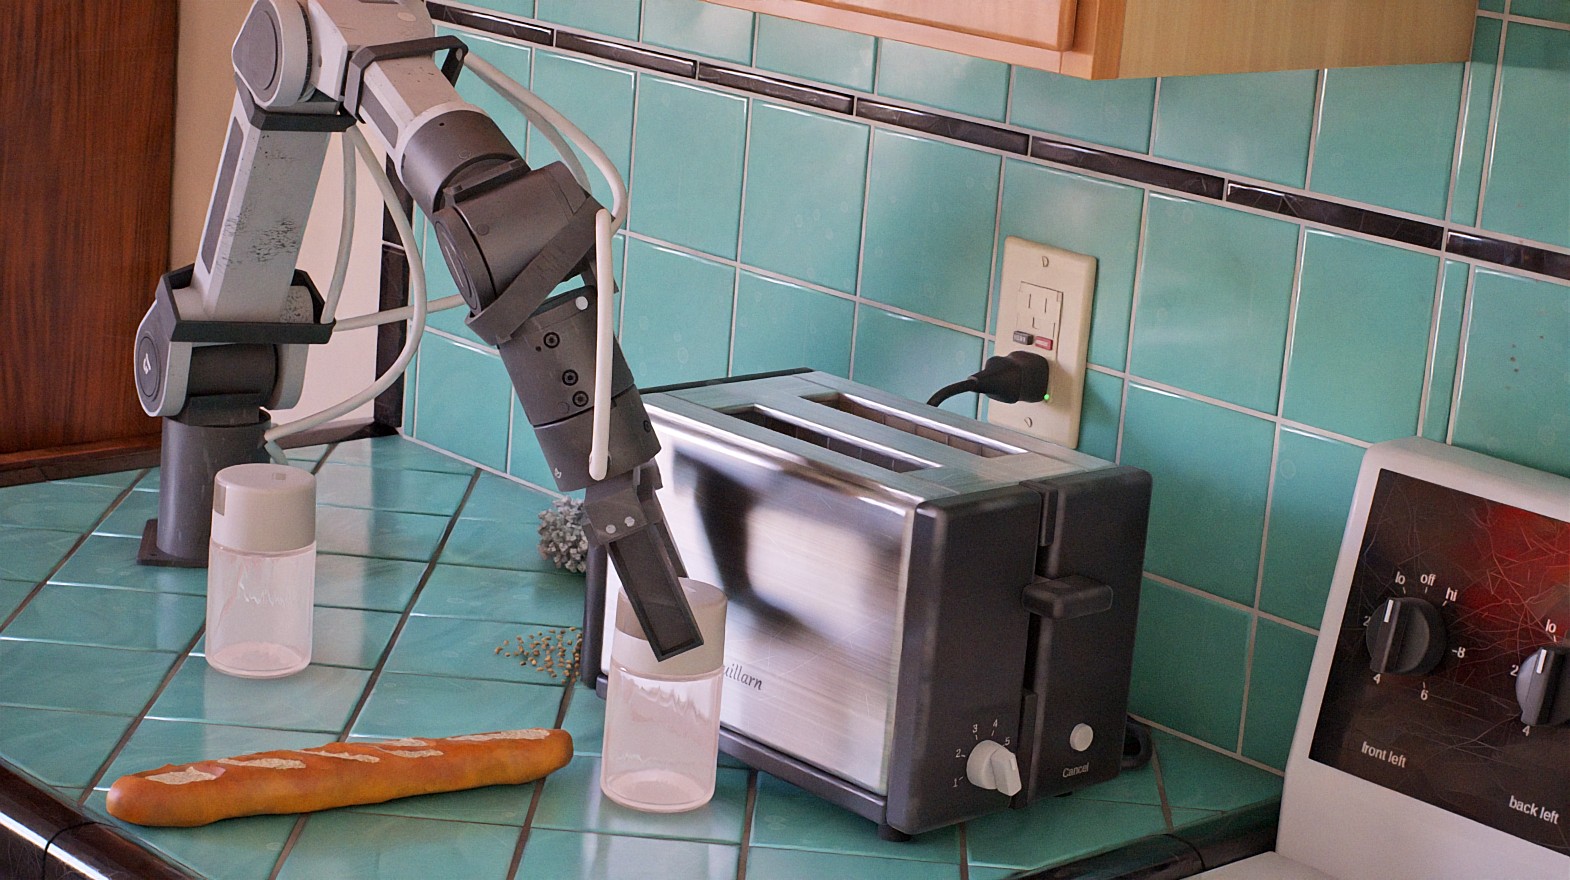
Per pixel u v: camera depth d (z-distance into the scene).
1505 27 1.608
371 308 2.359
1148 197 1.790
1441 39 1.606
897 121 1.926
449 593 1.974
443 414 2.294
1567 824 1.532
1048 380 1.850
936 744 1.589
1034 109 1.845
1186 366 1.783
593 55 2.127
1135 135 1.792
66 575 1.946
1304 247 1.714
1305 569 1.737
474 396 2.265
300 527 1.774
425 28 1.782
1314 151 1.702
